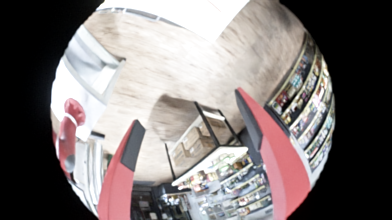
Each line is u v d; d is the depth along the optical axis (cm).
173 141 204.1
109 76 79.0
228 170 136.5
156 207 309.9
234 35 107.5
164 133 182.9
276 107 195.6
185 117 172.9
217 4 20.5
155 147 201.8
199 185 153.3
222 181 271.7
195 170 126.0
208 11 21.3
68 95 31.2
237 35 108.1
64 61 18.7
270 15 86.1
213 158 115.3
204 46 110.5
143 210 270.9
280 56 143.0
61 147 15.0
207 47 112.0
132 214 229.8
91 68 58.6
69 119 29.8
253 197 197.3
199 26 24.1
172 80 127.7
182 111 163.3
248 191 222.9
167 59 109.5
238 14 87.8
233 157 114.7
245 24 98.3
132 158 5.6
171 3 18.2
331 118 68.1
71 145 25.0
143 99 131.6
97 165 124.2
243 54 128.1
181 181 146.4
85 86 36.7
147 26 79.3
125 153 5.2
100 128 134.9
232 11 22.6
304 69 162.6
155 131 173.9
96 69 61.6
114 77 63.9
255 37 112.9
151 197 334.6
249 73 152.0
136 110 138.3
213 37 28.1
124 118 139.7
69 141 24.5
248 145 226.5
